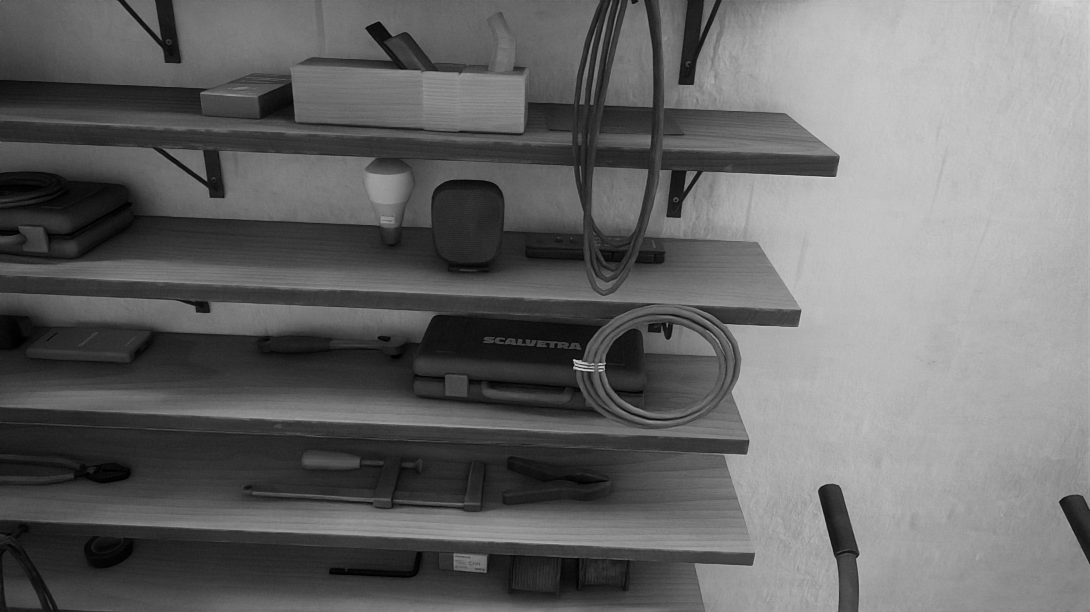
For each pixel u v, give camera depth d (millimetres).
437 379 938
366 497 1018
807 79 926
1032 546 1219
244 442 1137
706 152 760
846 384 1103
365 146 765
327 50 924
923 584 1257
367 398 952
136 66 935
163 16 905
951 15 893
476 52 921
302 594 1090
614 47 683
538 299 830
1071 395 1101
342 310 1069
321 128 779
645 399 974
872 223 1001
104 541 1155
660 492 1070
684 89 934
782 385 1106
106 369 990
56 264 861
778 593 1273
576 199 996
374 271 876
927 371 1090
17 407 908
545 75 931
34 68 938
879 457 1154
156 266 866
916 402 1112
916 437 1137
